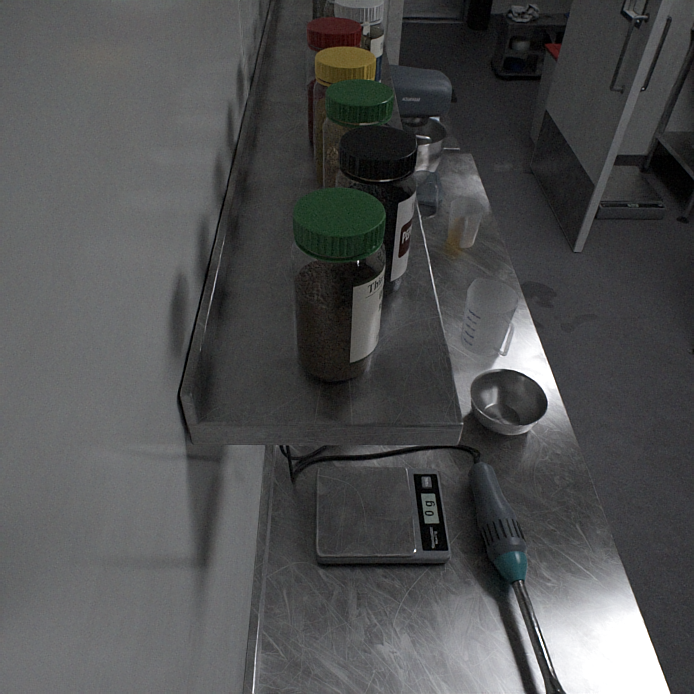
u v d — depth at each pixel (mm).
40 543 244
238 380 525
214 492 631
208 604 601
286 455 1193
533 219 3559
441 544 1069
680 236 3454
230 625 744
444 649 966
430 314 593
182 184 484
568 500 1167
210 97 600
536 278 3149
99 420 307
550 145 3655
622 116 2784
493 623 997
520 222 3533
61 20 261
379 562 1057
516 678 937
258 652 919
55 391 257
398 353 553
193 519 530
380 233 439
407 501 1120
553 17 4929
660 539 2092
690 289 3102
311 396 514
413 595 1028
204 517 579
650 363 2711
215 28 626
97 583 305
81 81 283
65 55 265
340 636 978
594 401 2544
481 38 5907
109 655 323
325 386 522
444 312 1561
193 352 500
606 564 1074
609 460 2328
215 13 626
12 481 221
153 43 401
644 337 2835
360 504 1113
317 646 967
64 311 265
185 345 497
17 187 224
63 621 265
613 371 2672
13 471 222
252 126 849
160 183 419
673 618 1898
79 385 282
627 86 2729
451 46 5726
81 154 283
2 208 214
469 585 1043
